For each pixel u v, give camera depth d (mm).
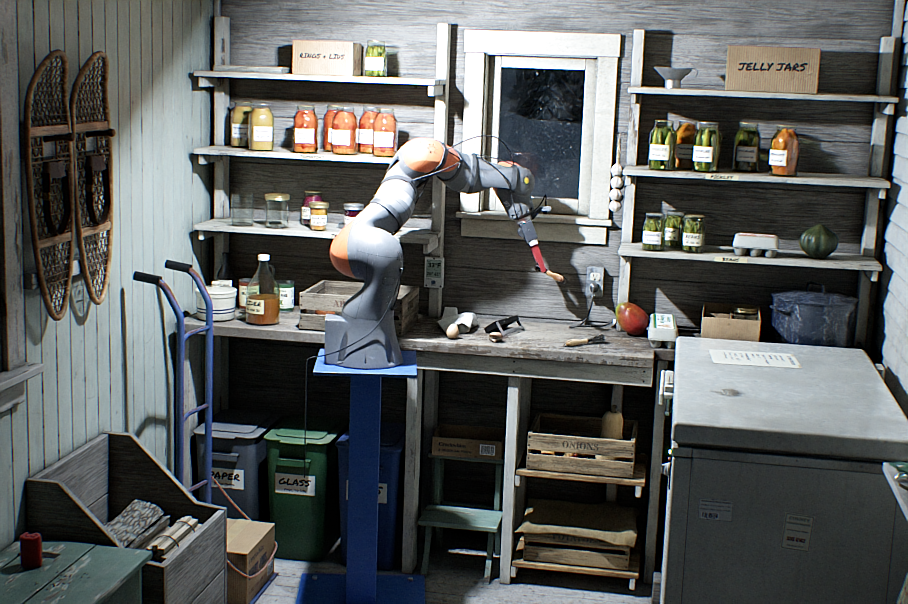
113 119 4050
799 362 4020
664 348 4432
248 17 4834
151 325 4455
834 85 4494
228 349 5044
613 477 4442
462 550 4874
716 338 4384
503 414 4923
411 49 4742
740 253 4394
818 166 4552
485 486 4988
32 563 3410
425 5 4706
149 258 4400
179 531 3846
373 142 4662
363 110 4815
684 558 3354
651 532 4576
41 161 3539
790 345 4267
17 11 3432
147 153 4326
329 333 4146
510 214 4568
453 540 4973
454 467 4998
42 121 3540
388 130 4532
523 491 4853
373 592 4313
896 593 3269
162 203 4478
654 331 4416
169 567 3650
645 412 4822
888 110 4212
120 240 4163
